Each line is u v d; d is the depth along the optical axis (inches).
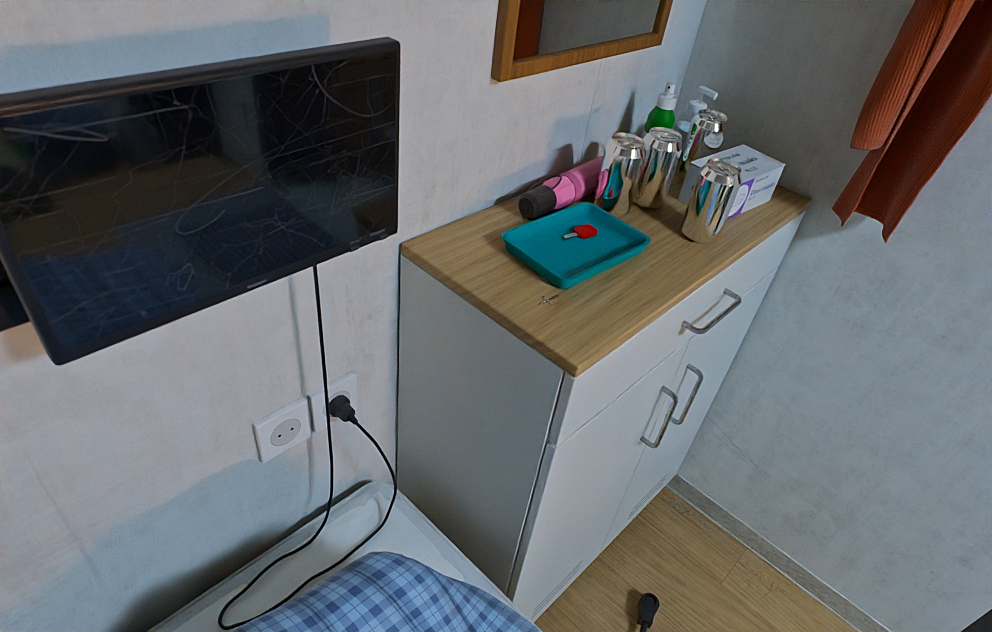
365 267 35.07
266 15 23.70
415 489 48.77
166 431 30.81
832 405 53.35
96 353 25.92
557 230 38.77
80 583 31.94
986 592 50.74
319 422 38.67
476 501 42.53
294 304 32.61
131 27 20.70
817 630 60.70
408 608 29.58
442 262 34.83
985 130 38.58
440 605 30.98
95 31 20.04
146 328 21.97
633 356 35.19
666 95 43.23
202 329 29.18
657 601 58.88
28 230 17.60
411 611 29.60
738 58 46.94
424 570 31.83
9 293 20.49
